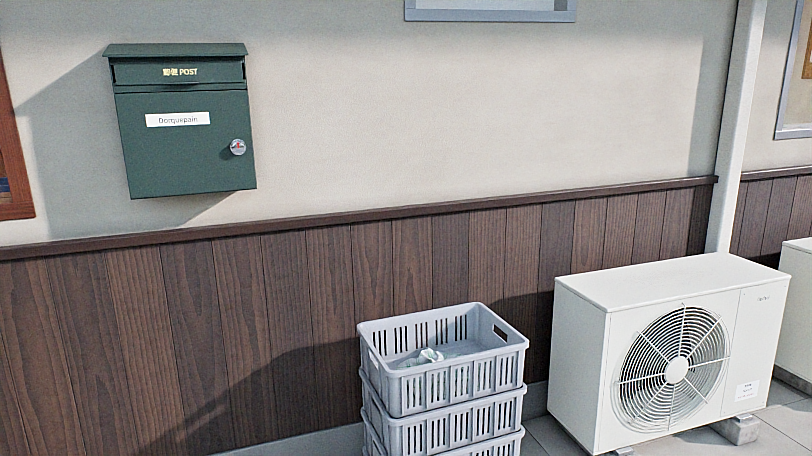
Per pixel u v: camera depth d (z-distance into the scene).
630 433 1.893
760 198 2.328
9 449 1.599
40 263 1.499
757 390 2.058
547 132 1.927
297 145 1.658
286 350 1.802
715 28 2.045
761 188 2.314
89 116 1.461
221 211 1.635
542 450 2.042
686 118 2.110
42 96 1.415
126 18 1.430
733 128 2.111
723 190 2.182
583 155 2.001
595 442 1.848
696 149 2.166
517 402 1.640
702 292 1.824
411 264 1.870
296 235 1.713
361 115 1.697
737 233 2.337
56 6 1.375
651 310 1.774
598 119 1.982
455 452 1.597
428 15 1.678
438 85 1.753
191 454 1.788
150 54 1.345
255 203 1.662
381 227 1.799
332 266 1.778
